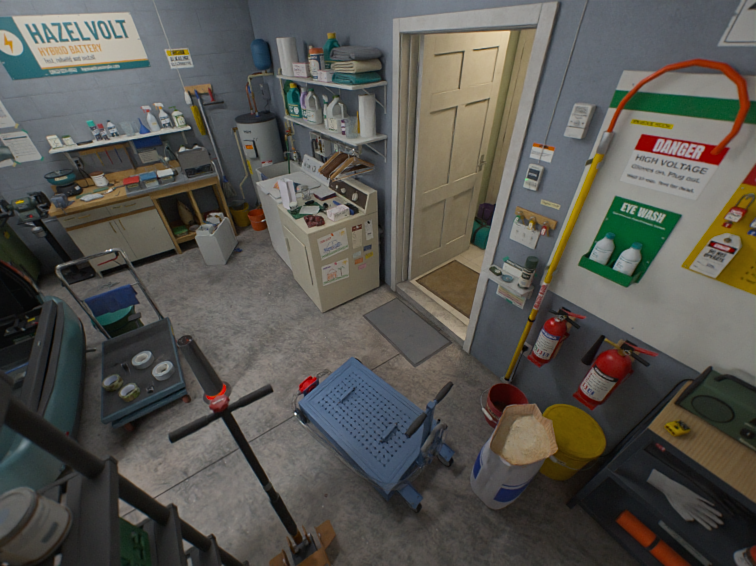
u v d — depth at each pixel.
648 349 1.458
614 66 1.184
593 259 1.420
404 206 2.729
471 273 3.286
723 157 1.029
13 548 0.603
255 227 4.472
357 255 2.925
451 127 2.551
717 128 1.018
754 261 1.058
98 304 2.432
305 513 1.815
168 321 2.703
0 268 2.242
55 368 1.987
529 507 1.776
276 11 3.178
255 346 2.821
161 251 3.988
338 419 2.058
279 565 1.573
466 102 2.495
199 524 1.804
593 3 1.167
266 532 1.756
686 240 1.186
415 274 3.257
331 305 3.081
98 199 3.380
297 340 2.847
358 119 2.540
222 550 1.362
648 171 1.202
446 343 2.712
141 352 2.374
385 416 2.055
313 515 1.806
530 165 1.576
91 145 3.399
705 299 1.205
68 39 3.089
